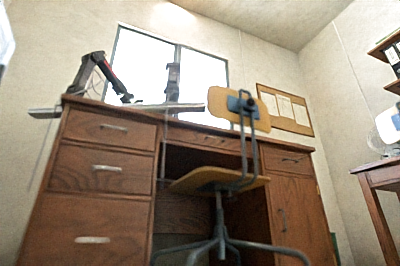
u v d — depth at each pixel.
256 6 2.669
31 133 1.457
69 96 0.917
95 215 0.801
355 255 2.113
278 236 1.073
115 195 0.856
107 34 2.041
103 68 1.369
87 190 0.825
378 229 1.526
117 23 2.144
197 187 1.060
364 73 2.350
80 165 0.849
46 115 1.071
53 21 1.868
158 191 1.566
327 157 2.561
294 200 1.207
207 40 2.592
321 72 2.854
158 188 1.575
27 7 1.824
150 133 1.024
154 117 1.041
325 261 1.124
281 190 1.199
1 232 1.202
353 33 2.548
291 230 1.118
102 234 0.786
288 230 1.111
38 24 1.801
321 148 2.622
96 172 0.862
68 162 0.837
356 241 2.127
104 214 0.814
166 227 1.489
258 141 1.279
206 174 0.886
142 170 0.938
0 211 1.236
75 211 0.782
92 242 0.765
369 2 2.443
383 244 1.485
